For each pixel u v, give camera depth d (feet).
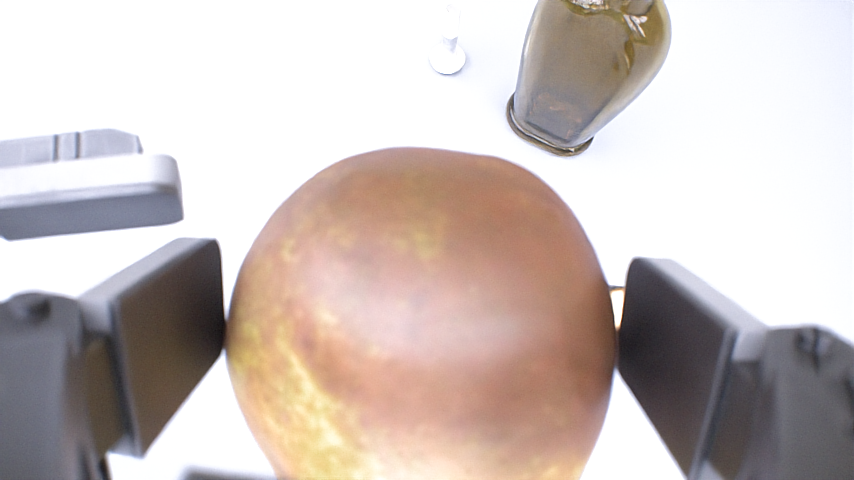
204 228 1.220
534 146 1.264
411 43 1.311
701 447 0.213
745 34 1.340
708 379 0.212
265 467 1.123
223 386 1.155
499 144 1.264
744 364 0.199
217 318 0.321
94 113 1.274
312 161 1.252
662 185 1.251
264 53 1.304
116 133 0.293
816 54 1.338
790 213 1.243
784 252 1.224
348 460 0.246
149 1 1.337
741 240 1.228
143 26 1.321
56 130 1.265
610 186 1.249
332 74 1.293
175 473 1.115
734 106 1.296
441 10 1.330
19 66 1.303
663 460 1.131
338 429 0.245
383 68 1.297
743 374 0.194
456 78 1.294
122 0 1.339
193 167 1.247
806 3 1.373
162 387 0.245
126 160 0.279
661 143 1.271
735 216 1.239
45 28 1.326
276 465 0.298
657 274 0.276
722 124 1.285
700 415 0.216
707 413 0.210
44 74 1.297
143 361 0.226
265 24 1.320
